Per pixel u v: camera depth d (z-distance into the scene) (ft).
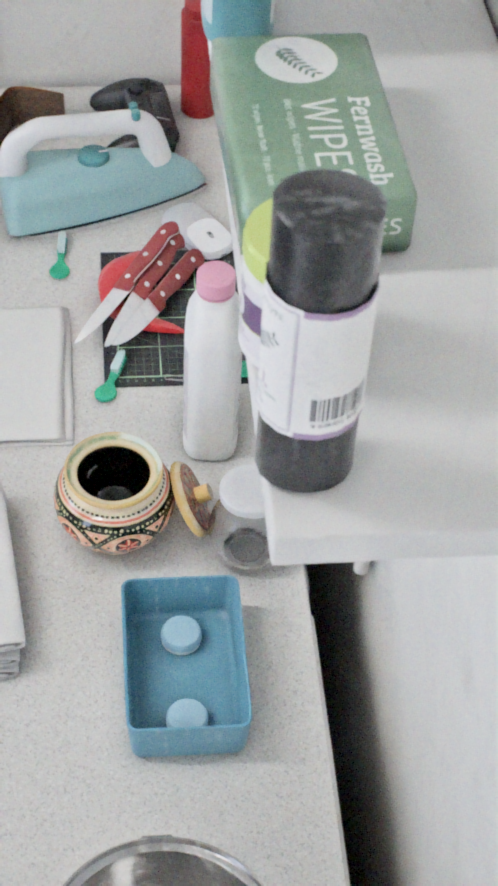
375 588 5.431
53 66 7.224
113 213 6.576
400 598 4.959
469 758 4.040
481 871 3.934
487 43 3.427
